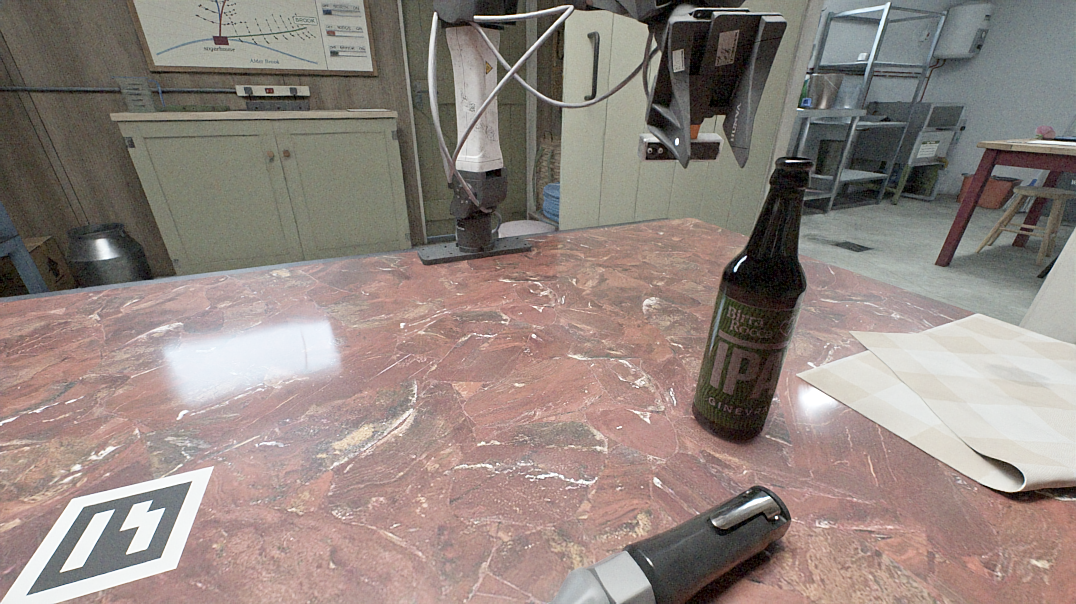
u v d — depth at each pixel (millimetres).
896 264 2833
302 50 2407
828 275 694
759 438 362
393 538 278
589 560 266
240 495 307
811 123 4203
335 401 402
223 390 415
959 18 4251
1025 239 3143
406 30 2688
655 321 548
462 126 668
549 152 2458
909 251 3075
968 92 4590
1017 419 381
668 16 460
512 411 390
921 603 244
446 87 2892
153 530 282
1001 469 331
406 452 345
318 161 2365
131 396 406
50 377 433
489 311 571
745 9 382
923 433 366
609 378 437
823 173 4188
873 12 4028
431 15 2710
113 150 2265
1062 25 3941
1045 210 4001
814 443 357
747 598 246
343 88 2569
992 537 281
